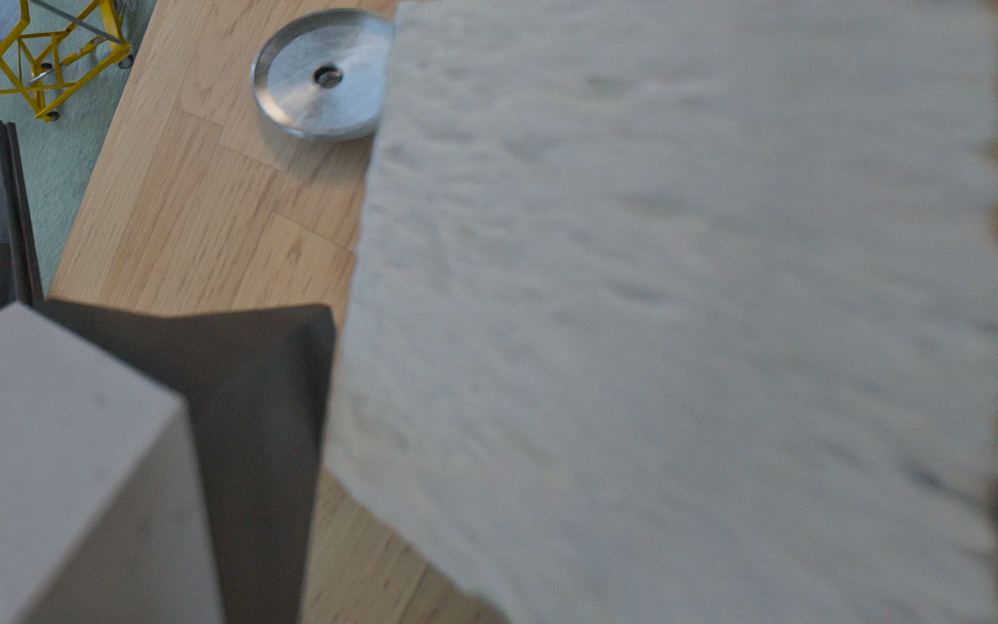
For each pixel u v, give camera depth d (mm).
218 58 203
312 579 120
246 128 179
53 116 1866
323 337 65
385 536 110
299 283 144
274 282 152
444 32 53
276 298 150
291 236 151
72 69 1913
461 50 51
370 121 123
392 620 105
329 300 135
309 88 144
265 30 184
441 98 51
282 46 155
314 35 146
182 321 57
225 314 62
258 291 156
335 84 137
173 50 232
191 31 224
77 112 1772
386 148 55
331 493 122
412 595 103
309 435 52
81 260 254
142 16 1551
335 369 129
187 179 199
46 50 1954
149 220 214
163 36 243
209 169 190
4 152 354
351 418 51
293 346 55
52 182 1797
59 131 1864
